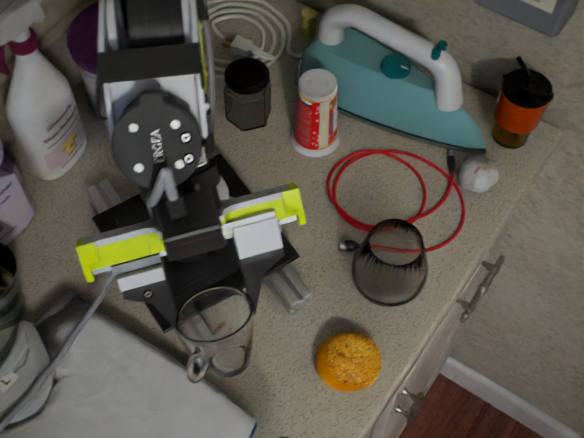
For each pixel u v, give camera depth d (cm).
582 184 119.9
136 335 91.3
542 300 147.2
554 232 131.6
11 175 95.2
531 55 108.3
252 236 65.6
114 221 99.2
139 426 86.0
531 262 141.0
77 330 90.9
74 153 106.8
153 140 55.0
